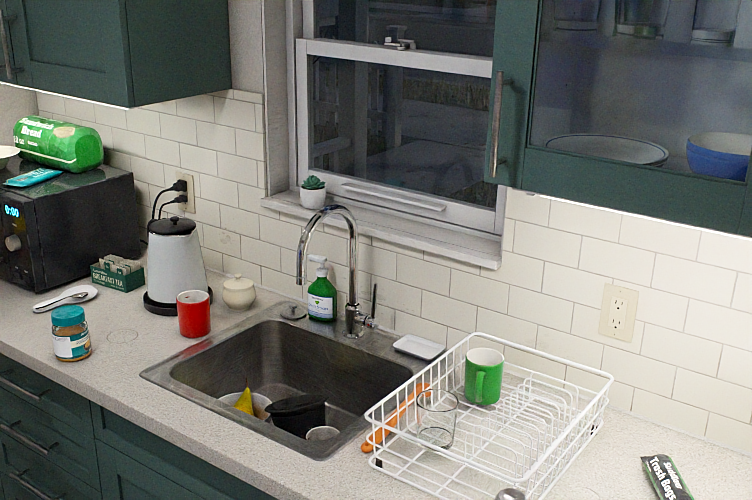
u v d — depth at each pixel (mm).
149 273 2079
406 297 1957
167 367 1829
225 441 1575
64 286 2232
